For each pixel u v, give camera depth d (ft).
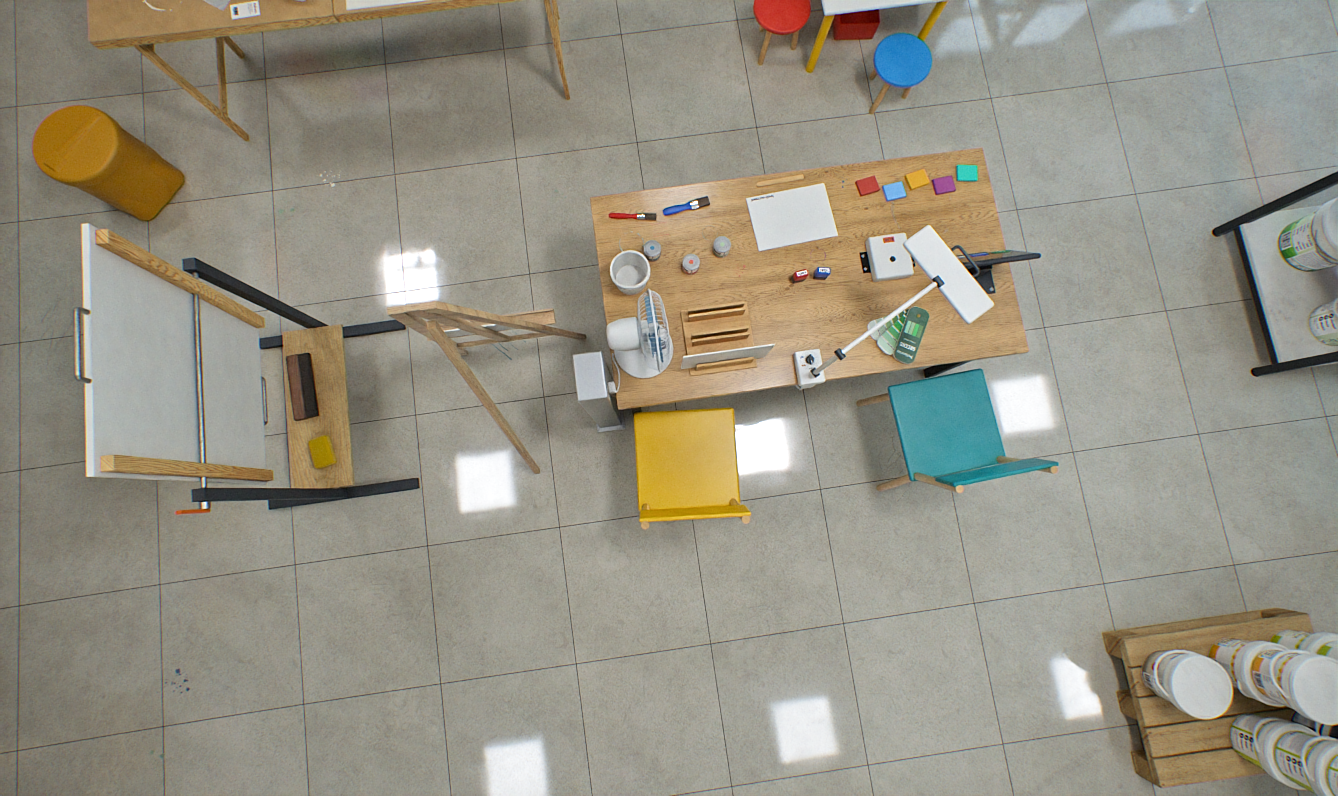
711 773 9.556
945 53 11.247
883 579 9.975
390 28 11.218
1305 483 10.245
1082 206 10.869
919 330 7.912
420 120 10.980
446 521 10.039
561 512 10.075
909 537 10.069
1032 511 10.143
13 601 9.814
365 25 11.222
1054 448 10.286
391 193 10.790
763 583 9.951
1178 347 10.539
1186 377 10.469
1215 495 10.205
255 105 10.992
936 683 9.765
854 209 8.224
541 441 10.228
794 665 9.784
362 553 9.958
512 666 9.744
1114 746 9.663
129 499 10.041
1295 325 10.065
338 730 9.593
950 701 9.730
